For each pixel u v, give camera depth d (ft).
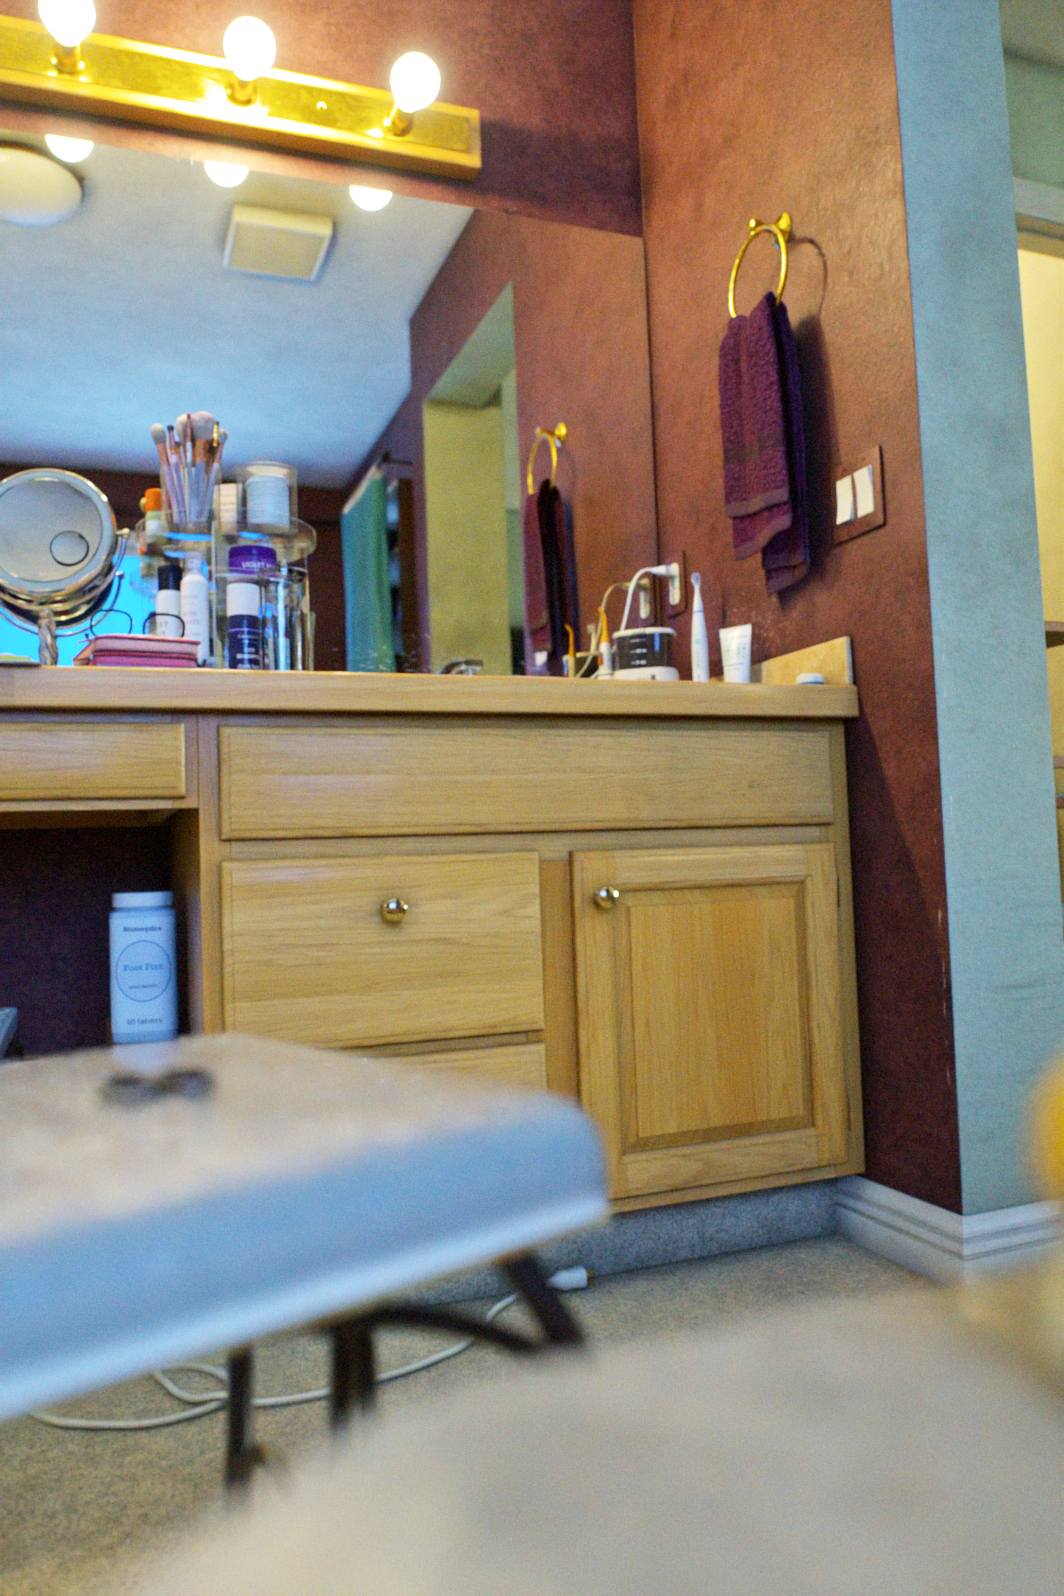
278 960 4.477
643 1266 5.236
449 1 7.094
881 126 5.241
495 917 4.809
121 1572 3.064
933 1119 5.021
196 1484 3.507
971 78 5.297
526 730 4.926
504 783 4.862
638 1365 0.684
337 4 6.826
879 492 5.284
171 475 5.674
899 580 5.190
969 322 5.187
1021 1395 0.625
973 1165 4.888
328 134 6.576
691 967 5.128
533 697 4.875
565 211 7.289
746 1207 5.446
